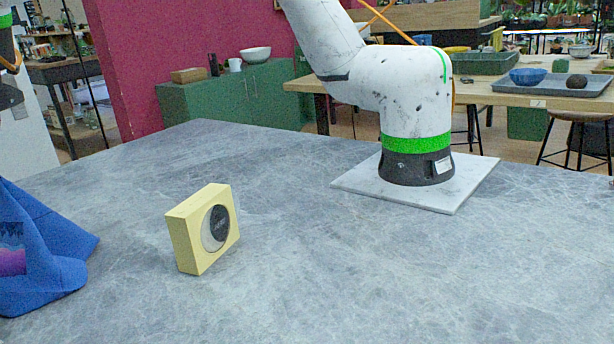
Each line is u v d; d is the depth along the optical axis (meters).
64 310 0.603
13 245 0.624
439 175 0.814
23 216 0.626
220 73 3.163
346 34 0.846
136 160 1.186
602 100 1.426
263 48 3.558
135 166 1.140
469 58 2.179
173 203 0.895
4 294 0.590
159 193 0.952
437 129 0.787
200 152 1.187
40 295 0.607
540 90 1.559
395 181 0.834
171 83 3.030
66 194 1.010
